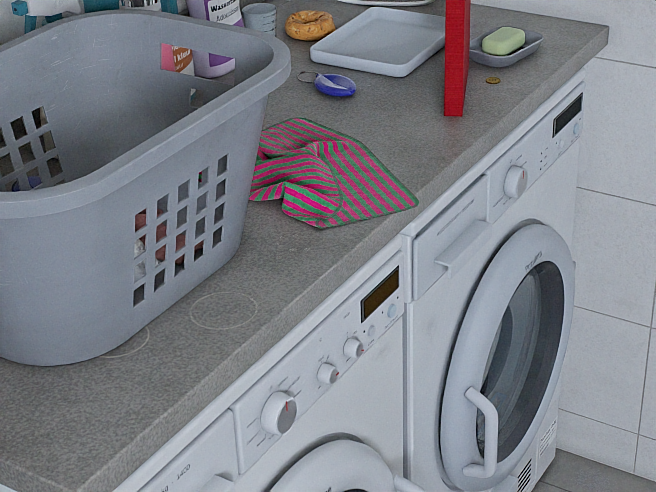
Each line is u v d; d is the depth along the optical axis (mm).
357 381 1559
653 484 2381
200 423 1257
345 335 1489
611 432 2391
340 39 1986
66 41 1447
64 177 1466
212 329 1286
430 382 1772
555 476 2412
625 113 2063
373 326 1542
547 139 1931
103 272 1181
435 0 2143
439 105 1757
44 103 1429
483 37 1926
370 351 1571
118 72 1483
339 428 1548
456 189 1675
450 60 1680
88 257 1155
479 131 1677
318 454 1472
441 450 1857
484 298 1807
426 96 1786
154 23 1455
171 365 1233
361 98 1789
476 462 1886
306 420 1464
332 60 1891
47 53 1425
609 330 2283
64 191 1071
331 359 1472
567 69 1884
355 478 1511
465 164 1635
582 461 2447
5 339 1224
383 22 2050
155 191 1202
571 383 2389
